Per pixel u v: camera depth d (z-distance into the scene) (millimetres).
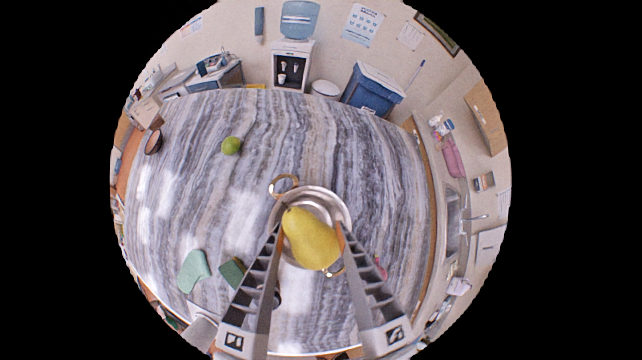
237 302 51
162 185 260
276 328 209
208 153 337
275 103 447
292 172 373
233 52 688
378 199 401
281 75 825
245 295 62
